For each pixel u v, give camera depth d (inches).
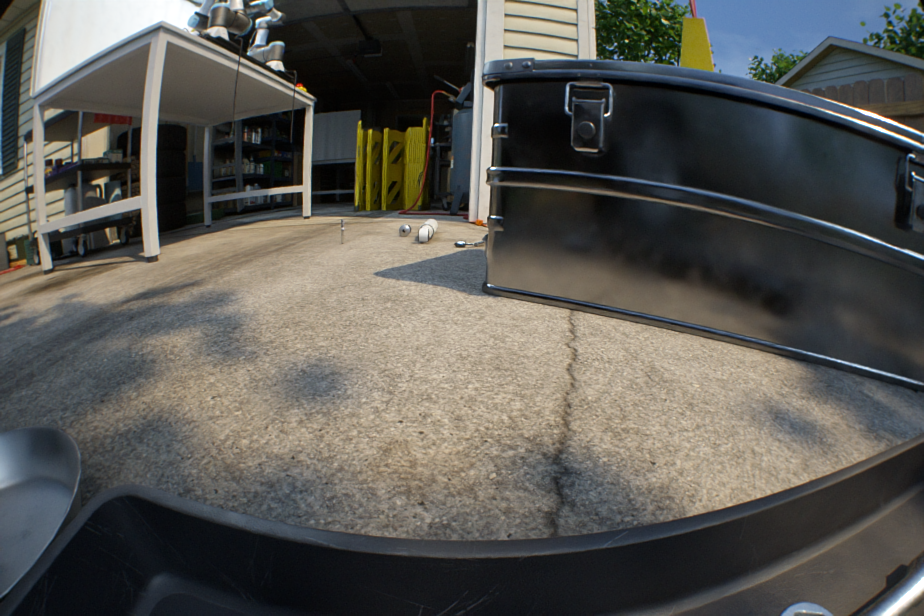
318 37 146.70
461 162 88.90
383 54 184.55
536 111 17.68
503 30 57.33
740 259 15.04
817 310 13.35
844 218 11.27
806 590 3.70
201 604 3.78
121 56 24.49
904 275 9.81
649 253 17.37
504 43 58.75
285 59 169.65
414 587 3.99
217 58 37.08
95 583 2.62
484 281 22.96
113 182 55.08
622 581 4.14
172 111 57.80
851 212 10.95
